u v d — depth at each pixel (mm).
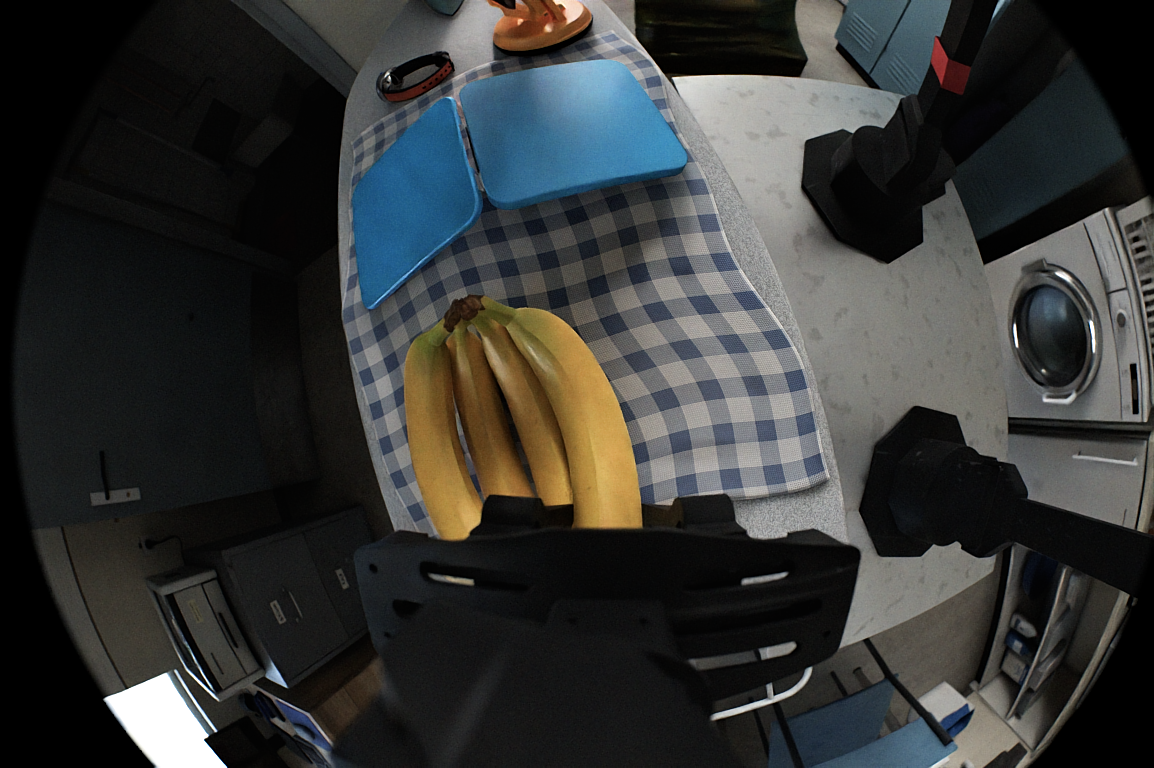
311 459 1272
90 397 282
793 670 79
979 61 379
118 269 388
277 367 1193
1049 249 421
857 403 373
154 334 578
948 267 350
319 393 1335
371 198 285
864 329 374
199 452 719
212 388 833
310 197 1428
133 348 481
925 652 869
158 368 591
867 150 301
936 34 433
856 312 377
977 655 770
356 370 297
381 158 280
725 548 84
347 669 802
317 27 384
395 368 290
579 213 270
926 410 346
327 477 1314
